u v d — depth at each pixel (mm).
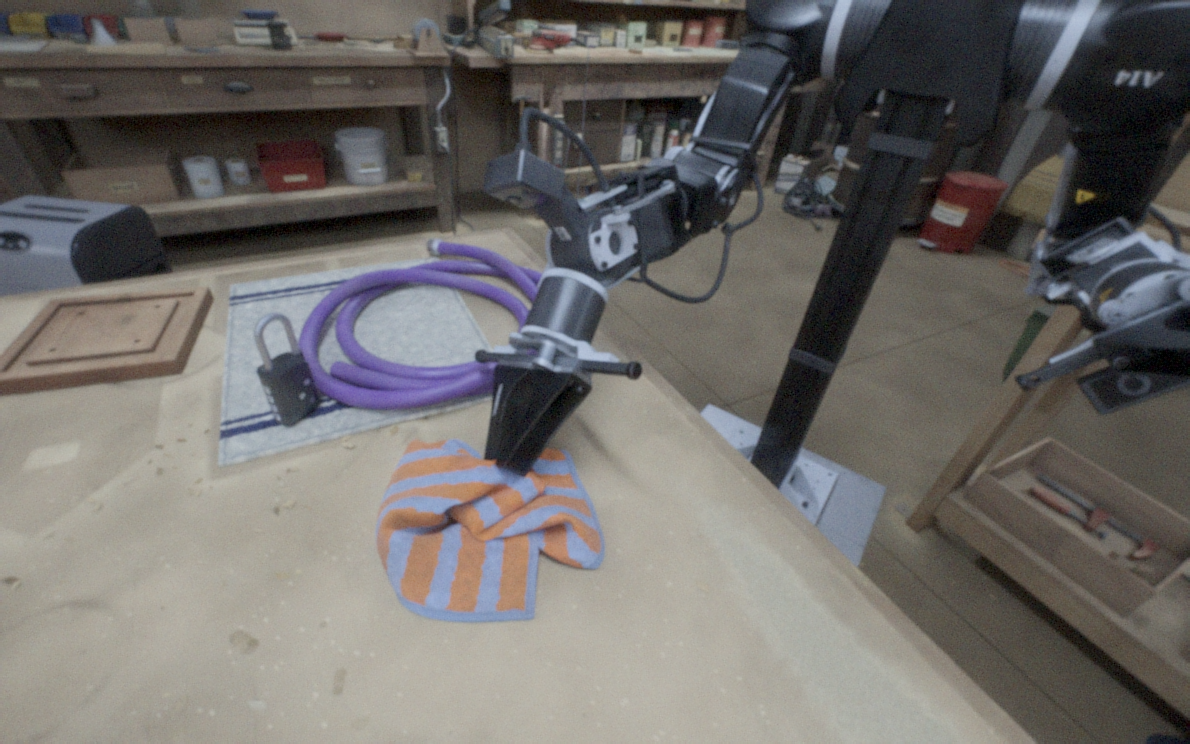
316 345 547
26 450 434
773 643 341
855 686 321
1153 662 1077
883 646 345
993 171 3129
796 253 3010
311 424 471
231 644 322
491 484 376
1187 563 1128
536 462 434
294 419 463
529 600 351
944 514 1398
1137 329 333
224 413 476
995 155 3102
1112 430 1901
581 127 3018
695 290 2577
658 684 318
